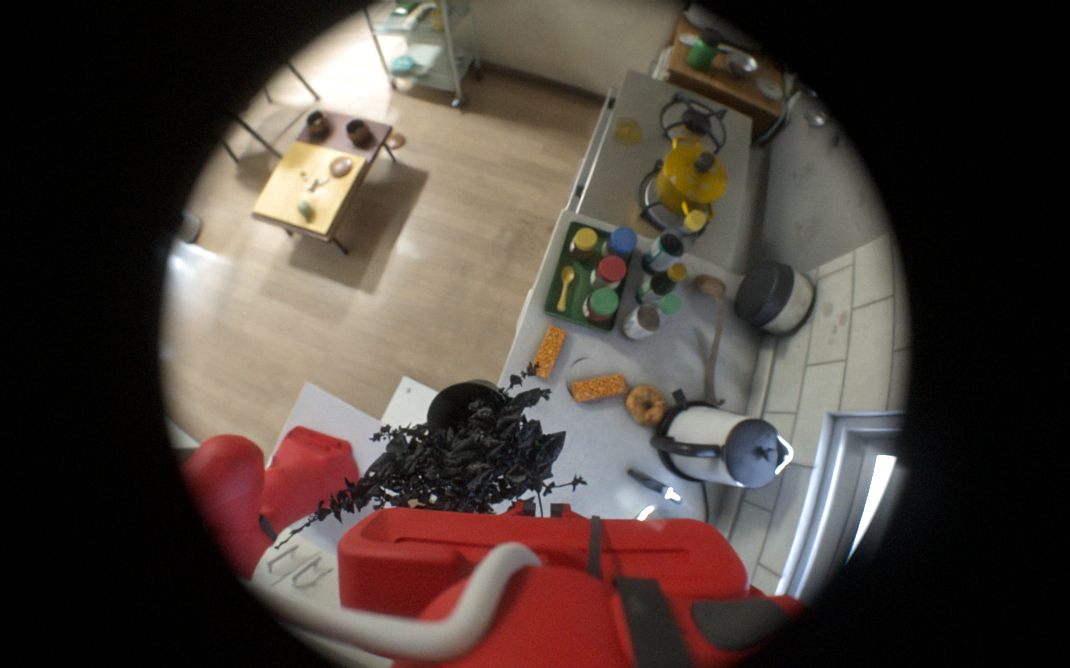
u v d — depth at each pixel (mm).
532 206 1737
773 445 520
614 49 1526
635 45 1465
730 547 149
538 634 65
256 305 1583
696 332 776
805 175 776
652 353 763
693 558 141
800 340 656
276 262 1625
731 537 652
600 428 730
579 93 1859
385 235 1674
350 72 1854
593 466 715
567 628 68
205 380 1504
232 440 411
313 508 583
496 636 65
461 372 1578
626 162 888
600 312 680
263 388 1517
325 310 1596
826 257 638
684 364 762
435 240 1681
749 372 766
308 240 1653
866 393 457
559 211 1740
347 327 1588
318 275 1624
